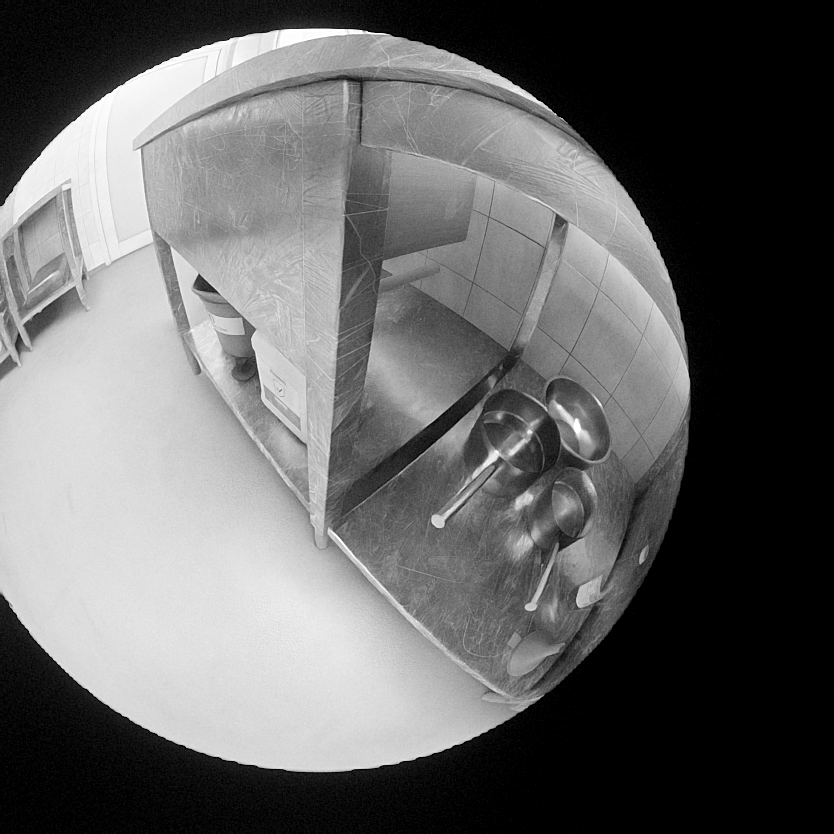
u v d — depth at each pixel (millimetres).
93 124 747
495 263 858
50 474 773
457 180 393
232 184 234
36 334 1332
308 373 289
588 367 710
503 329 963
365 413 722
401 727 349
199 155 254
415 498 589
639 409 539
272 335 321
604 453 532
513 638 362
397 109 92
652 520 287
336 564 686
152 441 893
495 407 653
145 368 1097
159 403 989
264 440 673
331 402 280
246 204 233
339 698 445
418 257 1120
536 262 722
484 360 848
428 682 455
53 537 629
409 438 679
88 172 1144
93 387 1035
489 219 778
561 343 776
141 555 662
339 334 225
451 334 917
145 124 1161
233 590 633
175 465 845
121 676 378
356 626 582
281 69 82
